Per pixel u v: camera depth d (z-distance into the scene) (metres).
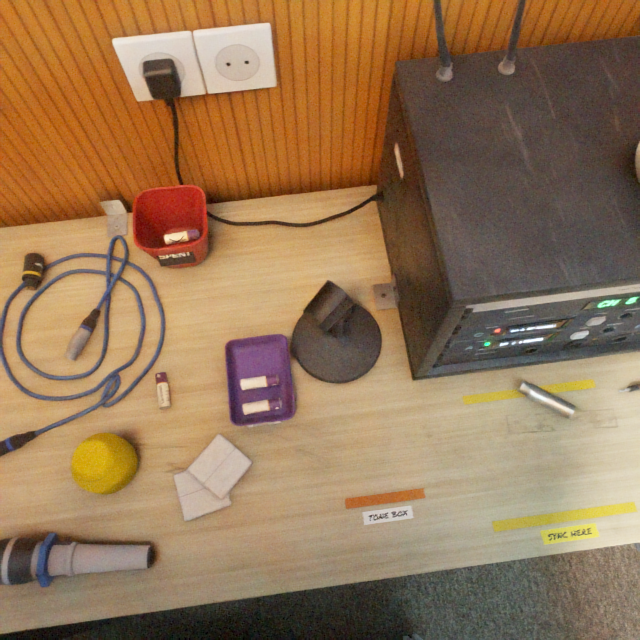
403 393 0.739
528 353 0.726
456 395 0.737
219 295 0.796
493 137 0.575
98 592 0.651
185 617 1.352
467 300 0.509
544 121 0.583
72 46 0.594
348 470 0.701
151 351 0.765
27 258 0.790
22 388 0.740
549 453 0.707
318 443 0.715
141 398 0.739
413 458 0.706
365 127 0.768
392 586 1.374
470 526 0.674
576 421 0.722
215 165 0.800
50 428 0.715
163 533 0.675
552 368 0.750
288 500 0.688
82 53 0.603
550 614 1.347
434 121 0.584
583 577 1.378
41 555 0.620
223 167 0.806
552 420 0.723
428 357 0.655
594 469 0.699
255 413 0.726
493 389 0.740
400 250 0.715
